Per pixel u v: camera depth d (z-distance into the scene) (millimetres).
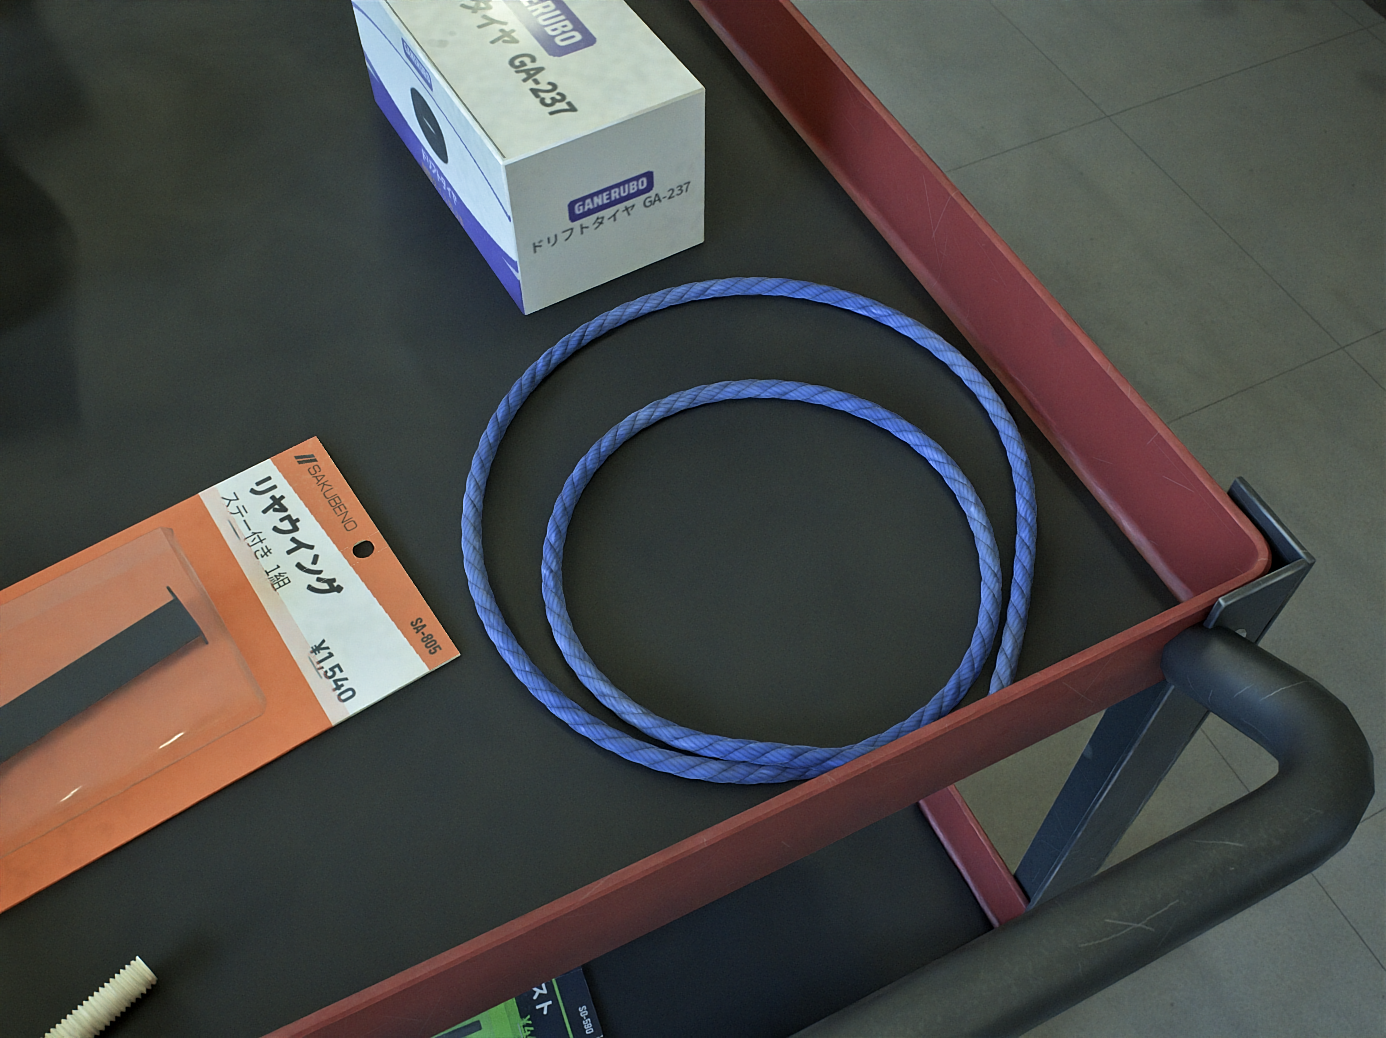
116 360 468
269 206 512
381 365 466
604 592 415
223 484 435
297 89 552
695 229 492
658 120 443
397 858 366
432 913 357
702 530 428
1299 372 1497
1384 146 1717
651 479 439
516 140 428
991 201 1652
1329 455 1431
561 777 380
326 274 491
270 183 519
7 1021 340
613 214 464
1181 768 1226
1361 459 1428
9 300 484
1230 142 1718
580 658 394
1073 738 1243
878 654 403
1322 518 1385
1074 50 1824
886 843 698
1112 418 417
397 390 460
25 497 434
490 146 427
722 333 475
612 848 368
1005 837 1188
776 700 394
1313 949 1132
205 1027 340
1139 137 1722
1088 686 369
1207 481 386
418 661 399
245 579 415
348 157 528
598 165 444
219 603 410
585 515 431
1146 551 424
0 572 418
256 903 359
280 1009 343
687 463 443
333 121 540
